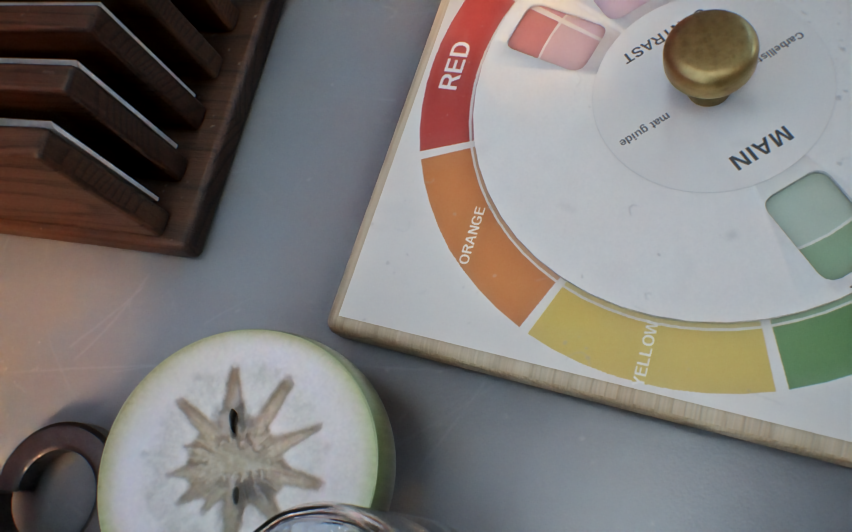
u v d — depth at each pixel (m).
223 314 0.283
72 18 0.249
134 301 0.296
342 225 0.283
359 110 0.299
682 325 0.223
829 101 0.231
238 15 0.316
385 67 0.302
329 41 0.315
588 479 0.229
